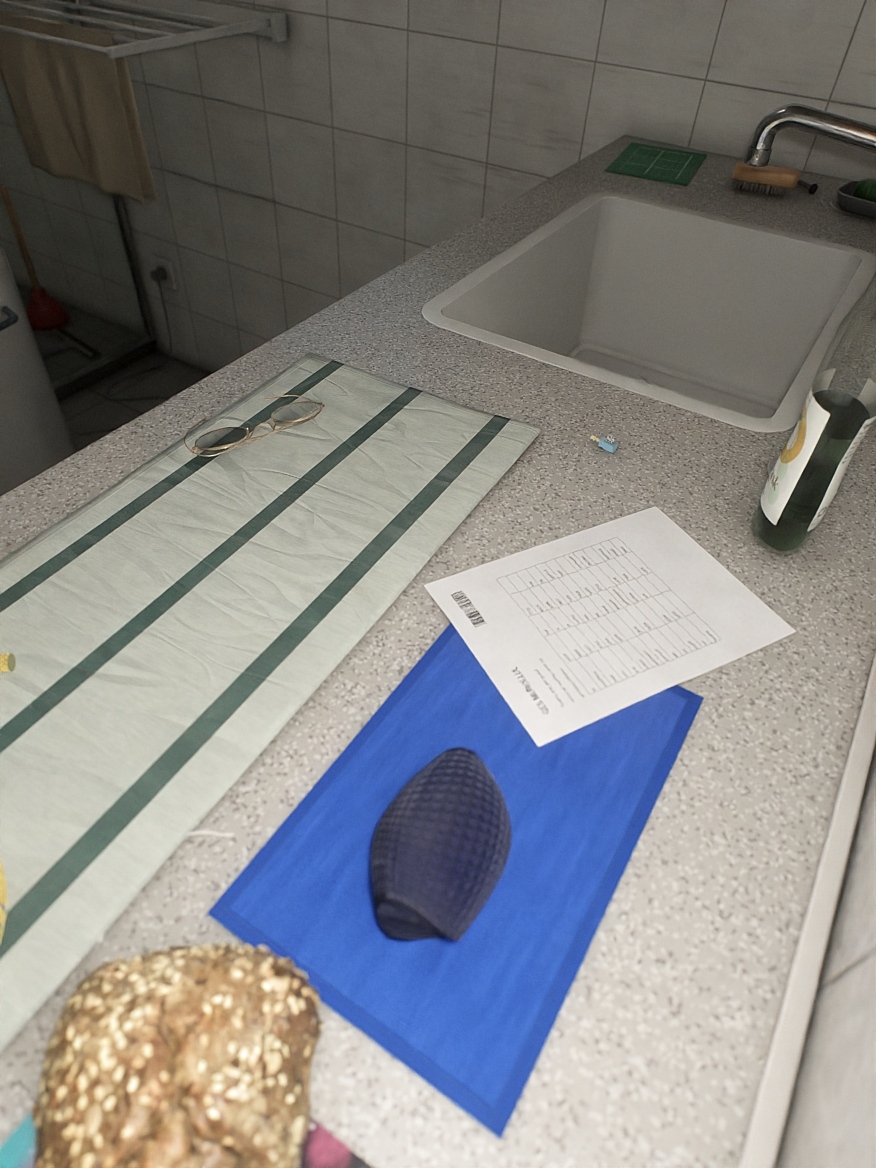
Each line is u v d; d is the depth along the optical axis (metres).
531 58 1.364
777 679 0.476
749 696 0.465
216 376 0.710
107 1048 0.283
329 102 1.636
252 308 2.152
